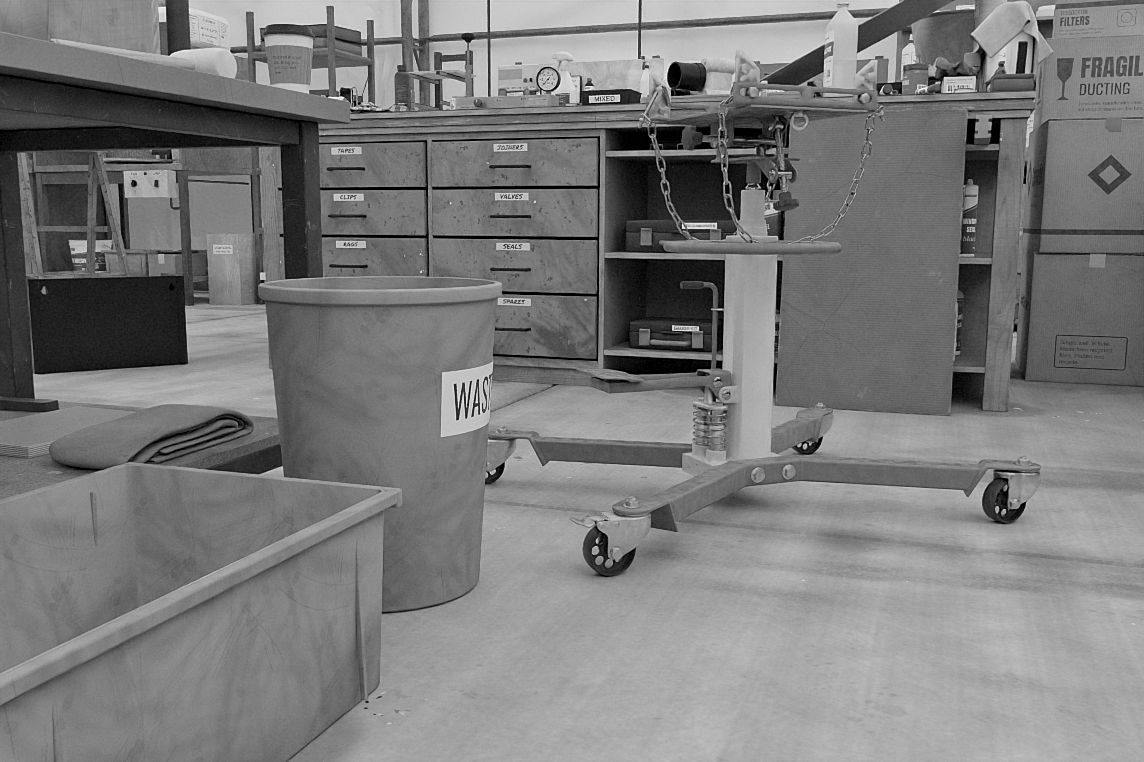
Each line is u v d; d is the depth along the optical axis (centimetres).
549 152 348.4
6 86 126.5
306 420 147.5
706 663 134.7
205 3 784.1
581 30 680.2
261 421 194.5
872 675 131.4
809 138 318.5
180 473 134.4
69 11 188.1
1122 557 178.1
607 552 166.2
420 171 364.7
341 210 377.0
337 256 380.2
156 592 137.8
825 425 254.5
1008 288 309.3
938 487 200.7
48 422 183.2
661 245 347.4
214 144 190.8
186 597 90.0
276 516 130.3
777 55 654.3
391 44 727.7
